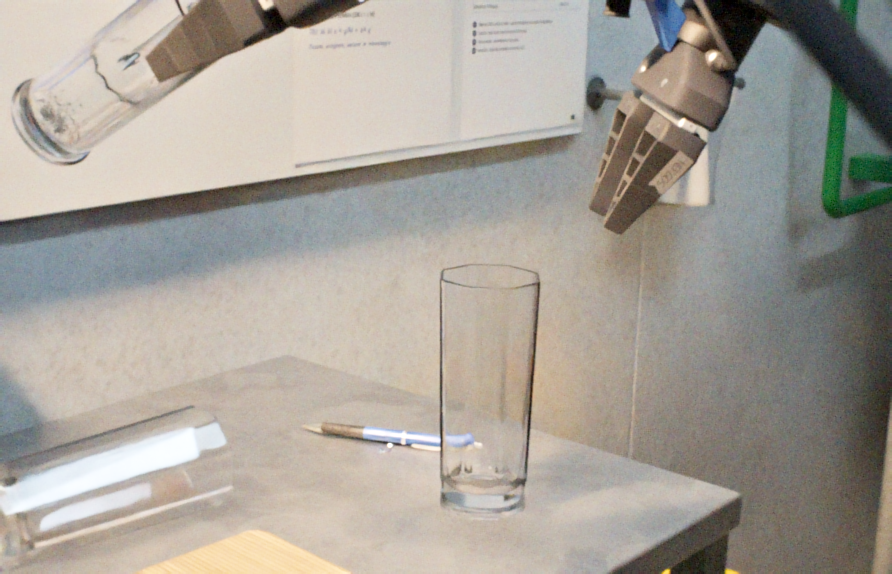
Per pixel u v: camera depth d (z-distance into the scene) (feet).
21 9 3.102
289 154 3.817
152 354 3.632
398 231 4.301
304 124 3.838
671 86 2.602
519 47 4.525
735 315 6.161
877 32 6.793
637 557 2.738
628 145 2.847
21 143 3.162
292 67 3.765
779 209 6.311
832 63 0.520
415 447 3.270
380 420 3.460
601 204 2.878
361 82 3.983
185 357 3.722
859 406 7.476
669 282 5.656
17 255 3.264
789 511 7.004
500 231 4.708
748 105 5.907
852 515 7.682
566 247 5.033
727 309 6.092
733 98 5.359
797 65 6.194
